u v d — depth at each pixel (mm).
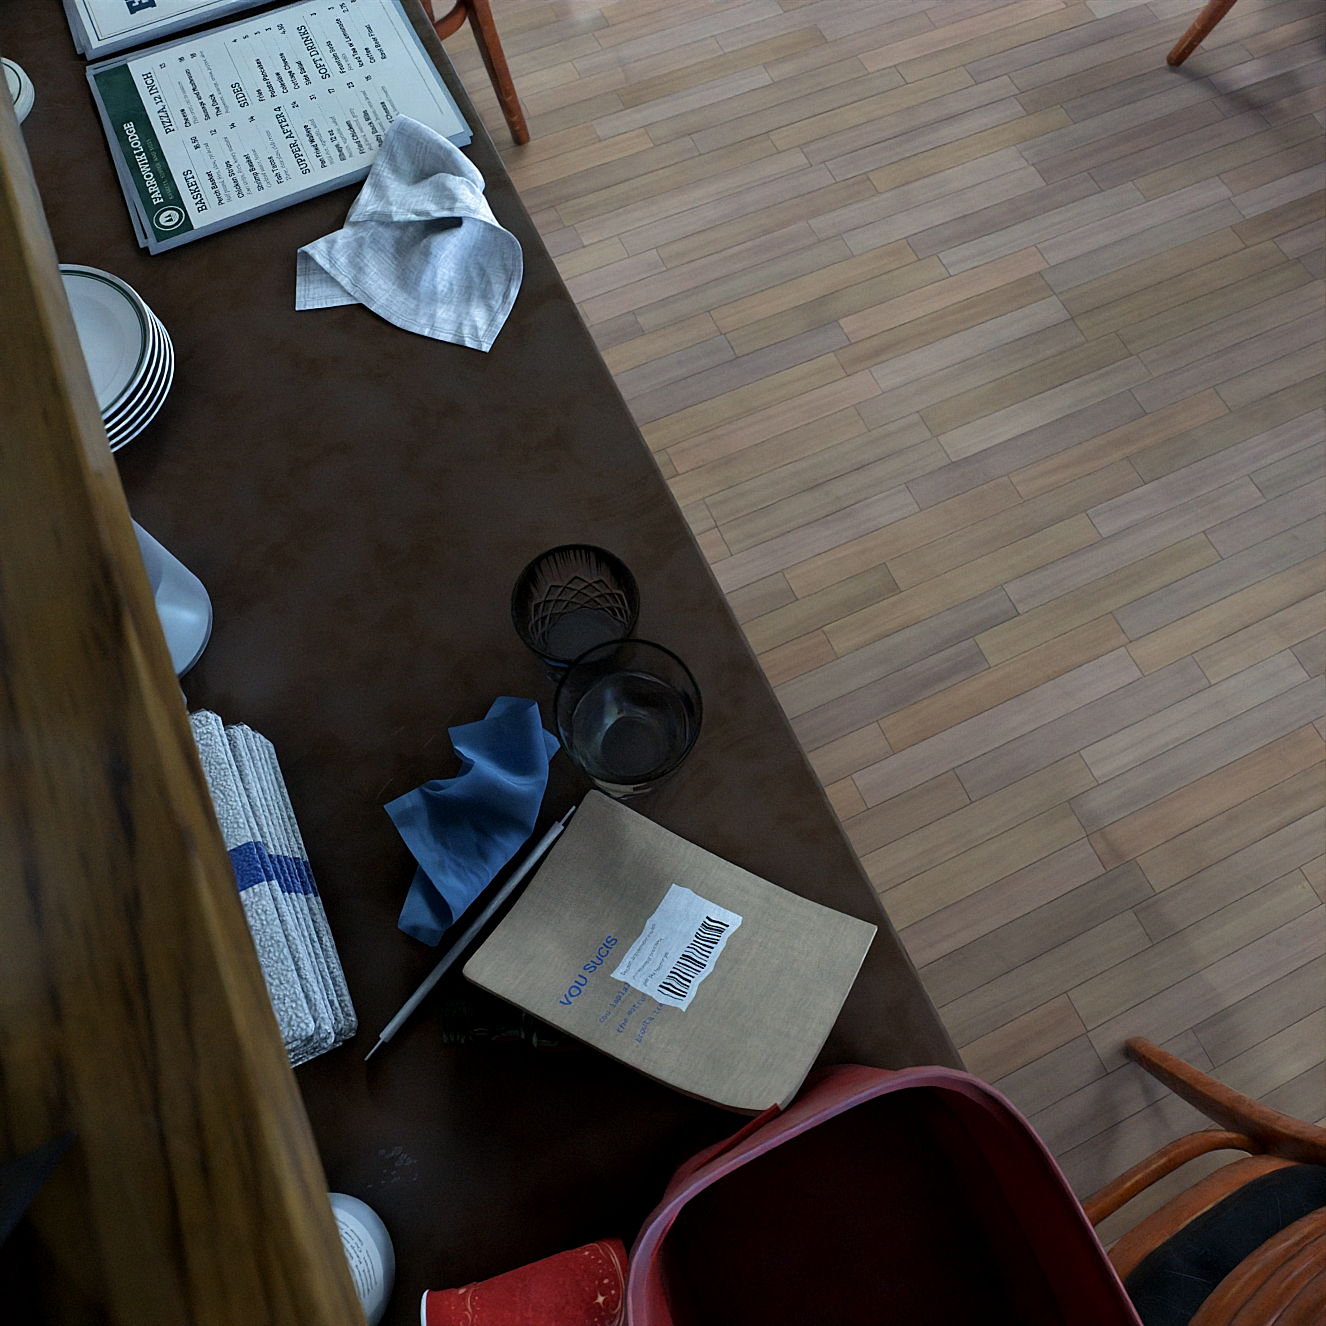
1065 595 1624
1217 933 1436
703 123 1984
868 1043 558
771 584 1626
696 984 522
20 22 840
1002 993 1405
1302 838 1486
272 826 552
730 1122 503
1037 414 1747
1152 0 2124
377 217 742
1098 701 1560
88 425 250
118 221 763
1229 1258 889
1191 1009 1399
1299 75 2049
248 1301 177
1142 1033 1387
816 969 527
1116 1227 1302
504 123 1980
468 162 756
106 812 208
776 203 1912
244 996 200
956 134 1980
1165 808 1500
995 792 1507
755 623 1602
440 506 677
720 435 1726
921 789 1508
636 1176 534
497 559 663
